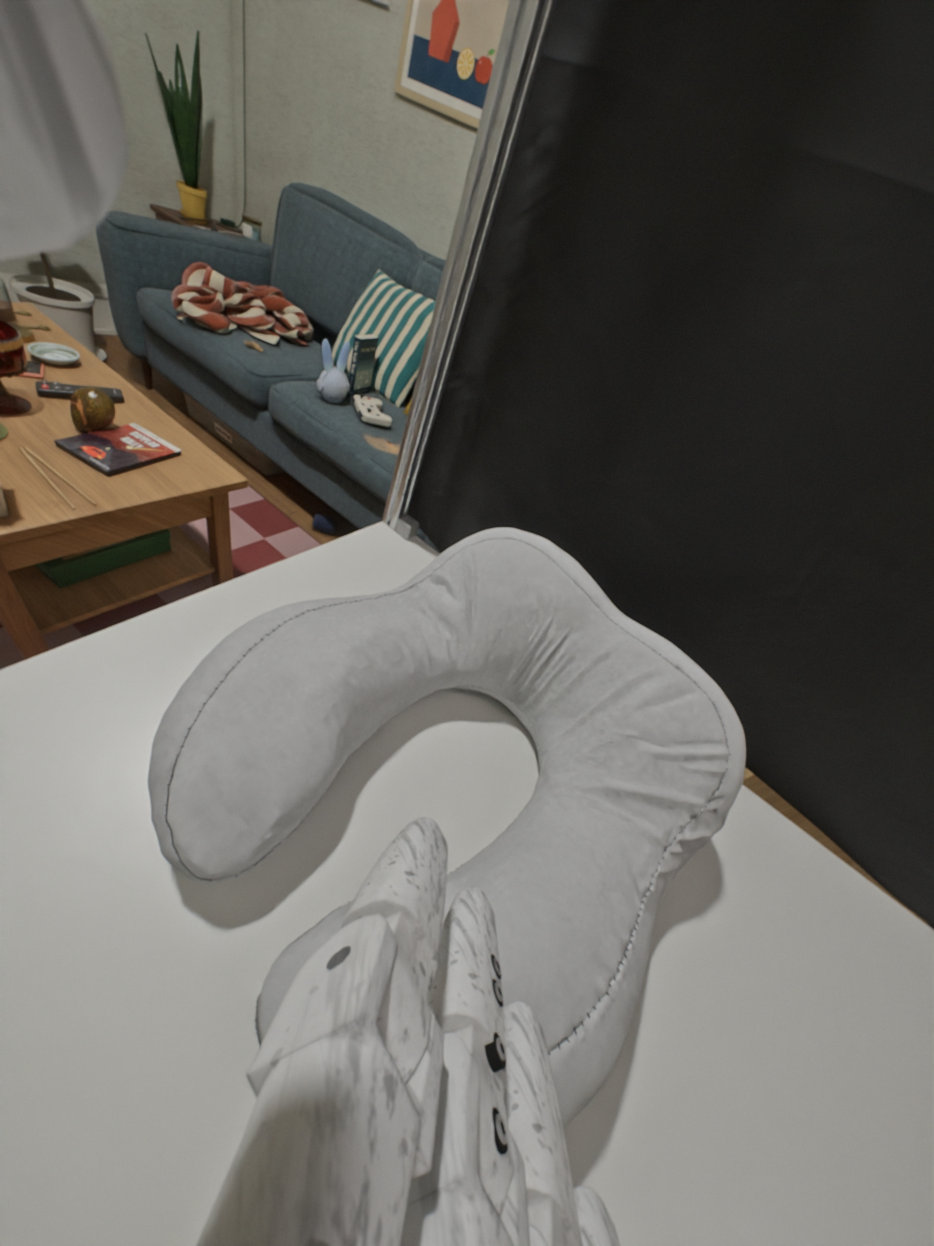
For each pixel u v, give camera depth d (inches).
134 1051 6.85
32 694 9.81
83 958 7.34
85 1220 5.75
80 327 68.96
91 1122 6.28
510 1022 3.01
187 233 62.98
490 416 14.95
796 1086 9.64
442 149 61.52
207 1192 6.21
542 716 12.74
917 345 8.98
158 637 11.81
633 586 14.87
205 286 57.57
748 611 13.31
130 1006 7.15
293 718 8.79
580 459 14.37
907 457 9.91
